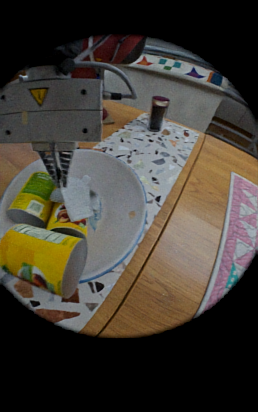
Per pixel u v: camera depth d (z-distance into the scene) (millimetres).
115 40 347
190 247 312
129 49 373
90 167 374
